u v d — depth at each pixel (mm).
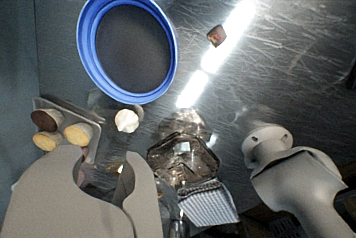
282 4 192
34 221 57
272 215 2060
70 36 256
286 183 211
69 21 242
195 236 1603
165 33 229
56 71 299
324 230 159
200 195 374
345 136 282
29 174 76
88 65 257
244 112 286
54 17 242
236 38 220
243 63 238
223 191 375
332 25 196
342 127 273
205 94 278
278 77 242
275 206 226
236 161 364
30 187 69
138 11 218
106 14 226
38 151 594
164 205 528
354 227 1464
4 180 498
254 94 263
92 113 347
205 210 400
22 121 444
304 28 202
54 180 77
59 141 392
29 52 359
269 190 229
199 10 208
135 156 141
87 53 251
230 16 207
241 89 262
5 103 367
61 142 405
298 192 196
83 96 323
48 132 377
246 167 370
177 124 327
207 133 329
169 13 216
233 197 451
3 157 446
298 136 298
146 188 96
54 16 242
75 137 337
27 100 423
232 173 391
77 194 74
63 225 59
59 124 347
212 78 259
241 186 415
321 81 235
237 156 354
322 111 262
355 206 1252
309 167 197
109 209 73
